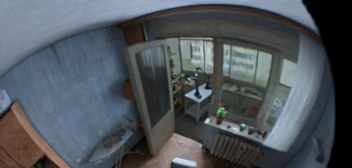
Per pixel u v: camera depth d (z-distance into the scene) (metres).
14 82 0.742
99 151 1.808
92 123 1.800
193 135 2.745
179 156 2.378
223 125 1.666
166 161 2.351
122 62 1.923
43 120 1.165
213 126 1.723
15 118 0.618
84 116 1.661
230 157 1.804
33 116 1.041
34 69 0.920
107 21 1.124
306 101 0.379
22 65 0.773
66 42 1.128
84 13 0.572
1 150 0.474
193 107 3.108
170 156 2.430
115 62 1.819
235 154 1.612
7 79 0.650
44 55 0.966
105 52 1.623
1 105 0.523
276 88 0.881
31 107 1.000
